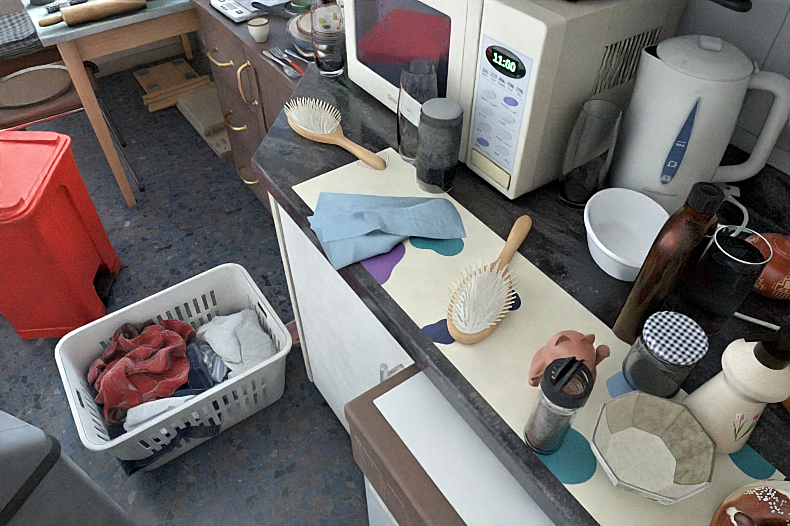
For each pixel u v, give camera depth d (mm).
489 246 783
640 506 527
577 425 589
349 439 1532
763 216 831
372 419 653
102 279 1870
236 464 1479
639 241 779
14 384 1649
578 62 719
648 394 555
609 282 735
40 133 1603
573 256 770
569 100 761
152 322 1577
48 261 1522
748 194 844
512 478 600
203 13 1738
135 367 1477
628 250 767
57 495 889
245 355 1518
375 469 685
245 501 1410
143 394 1455
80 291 1680
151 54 3128
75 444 1514
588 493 537
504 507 578
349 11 989
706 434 522
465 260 763
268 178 899
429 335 674
